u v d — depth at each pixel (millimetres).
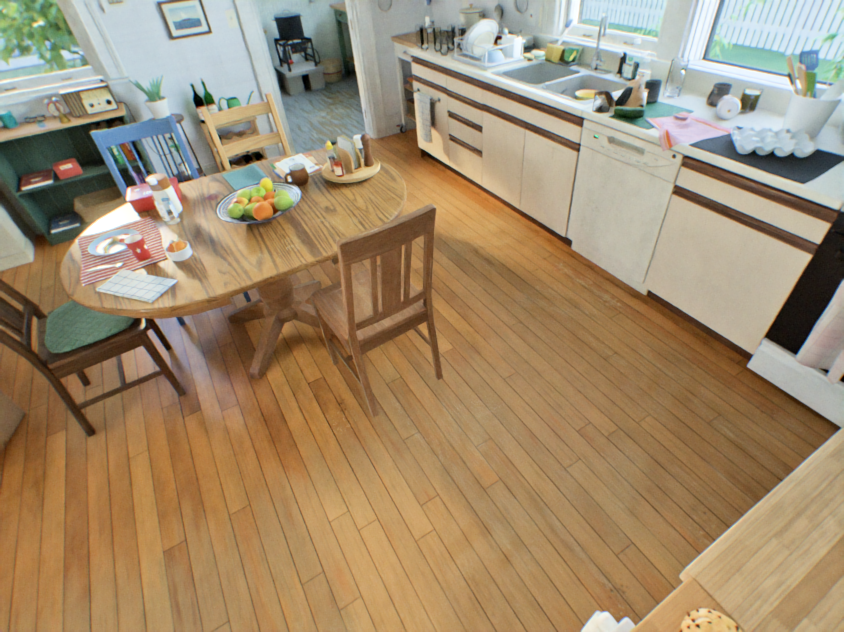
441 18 4201
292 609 1557
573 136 2537
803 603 716
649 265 2450
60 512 1869
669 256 2302
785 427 1955
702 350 2303
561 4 3034
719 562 767
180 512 1838
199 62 3558
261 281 1727
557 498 1786
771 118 2149
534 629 1473
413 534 1718
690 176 2041
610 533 1677
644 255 2440
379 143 4576
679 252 2243
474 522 1737
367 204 2106
